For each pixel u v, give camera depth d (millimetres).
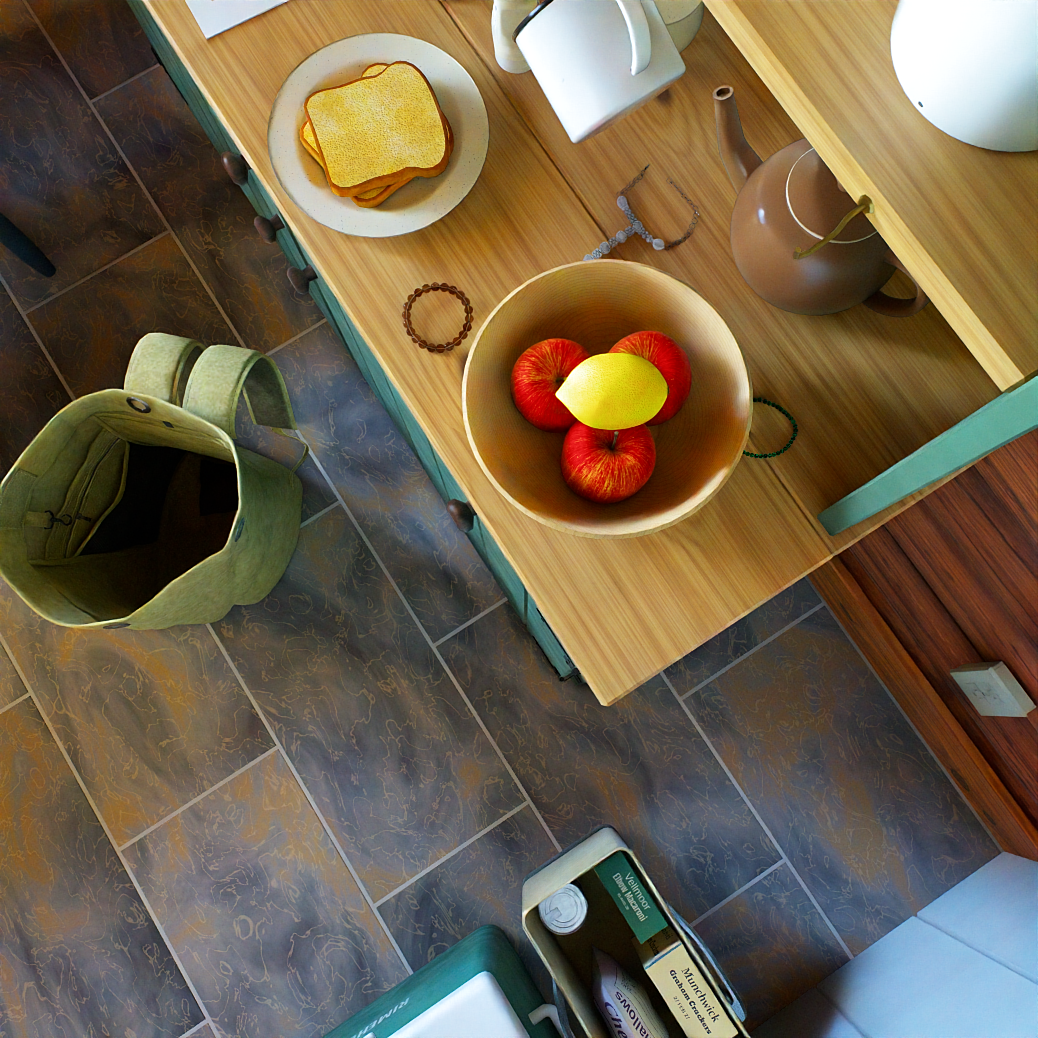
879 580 1501
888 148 542
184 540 1736
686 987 1417
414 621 1713
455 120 904
